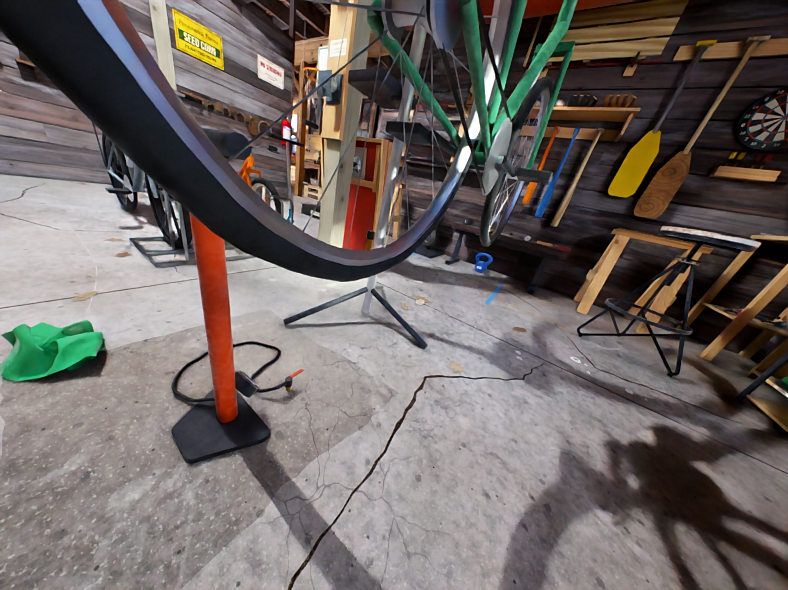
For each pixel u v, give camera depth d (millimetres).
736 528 605
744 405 1163
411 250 479
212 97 3155
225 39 3039
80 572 349
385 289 1570
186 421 555
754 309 1439
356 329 1072
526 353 1188
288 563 397
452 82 310
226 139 275
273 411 637
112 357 686
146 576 357
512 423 765
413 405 749
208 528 415
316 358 853
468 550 459
